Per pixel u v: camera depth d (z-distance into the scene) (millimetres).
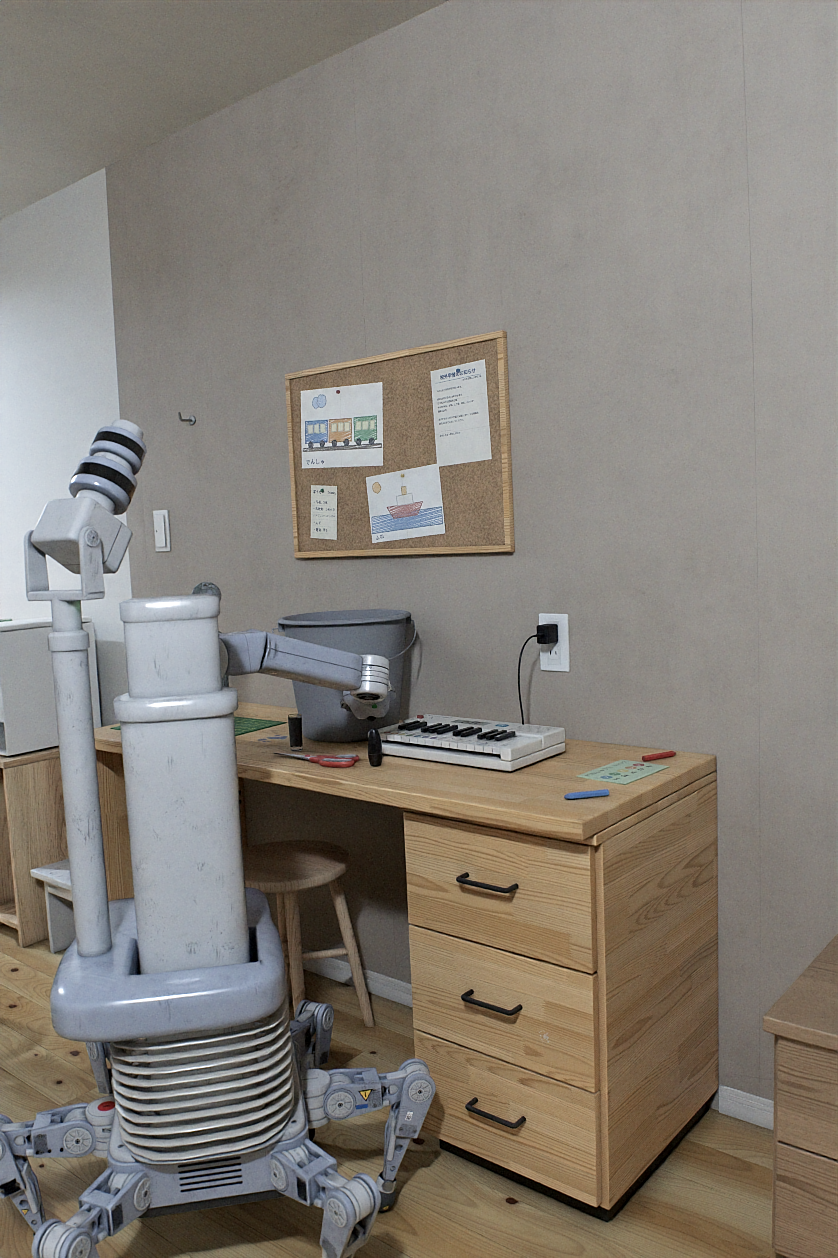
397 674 2141
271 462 2543
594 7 1845
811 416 1672
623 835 1564
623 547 1927
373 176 2234
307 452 2437
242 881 1446
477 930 1663
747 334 1728
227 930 1427
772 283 1691
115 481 1458
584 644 2005
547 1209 1651
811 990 1456
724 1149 1787
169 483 2825
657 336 1837
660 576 1883
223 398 2639
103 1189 1372
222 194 2564
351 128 2261
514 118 1983
